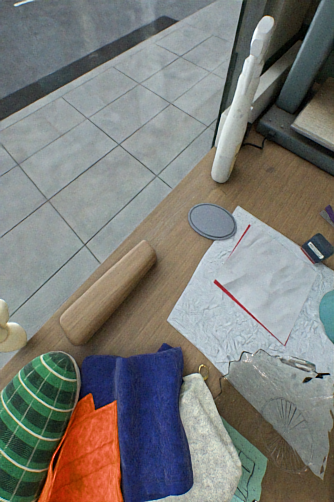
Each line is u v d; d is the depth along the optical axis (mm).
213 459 262
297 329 378
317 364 353
